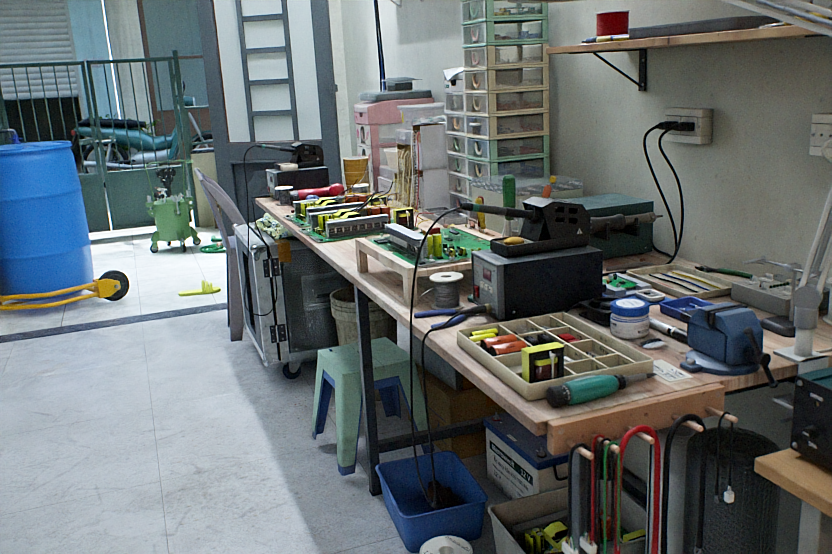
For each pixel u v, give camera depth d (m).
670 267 1.663
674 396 1.056
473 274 1.480
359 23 3.795
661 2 1.725
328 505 2.233
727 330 1.099
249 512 2.219
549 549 1.837
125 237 6.339
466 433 2.333
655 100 1.791
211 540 2.094
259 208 3.977
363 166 2.831
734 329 1.099
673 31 1.394
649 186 1.856
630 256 1.809
